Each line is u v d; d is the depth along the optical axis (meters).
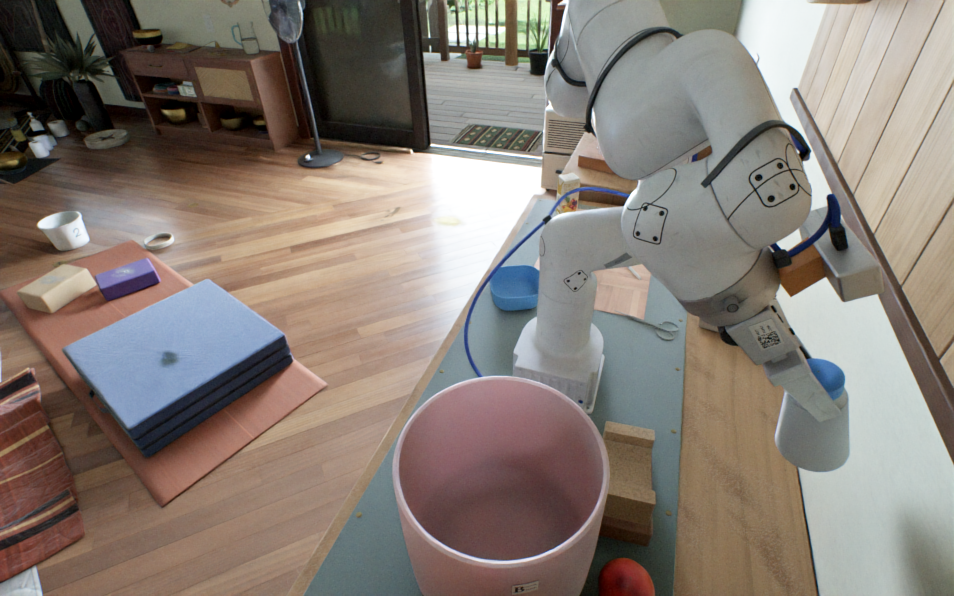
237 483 1.536
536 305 0.909
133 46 4.020
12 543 1.370
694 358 0.819
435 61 6.048
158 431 1.598
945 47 0.467
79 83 3.893
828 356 0.634
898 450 0.446
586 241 0.610
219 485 1.531
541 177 3.061
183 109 3.956
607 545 0.575
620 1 0.408
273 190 3.213
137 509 1.473
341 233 2.754
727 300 0.362
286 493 1.506
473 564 0.379
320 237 2.724
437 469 0.573
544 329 0.705
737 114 0.320
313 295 2.302
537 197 1.299
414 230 2.767
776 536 0.583
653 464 0.659
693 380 0.780
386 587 0.543
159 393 1.633
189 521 1.441
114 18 3.928
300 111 3.833
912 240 0.457
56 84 4.301
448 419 0.542
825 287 0.689
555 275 0.637
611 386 0.769
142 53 3.634
